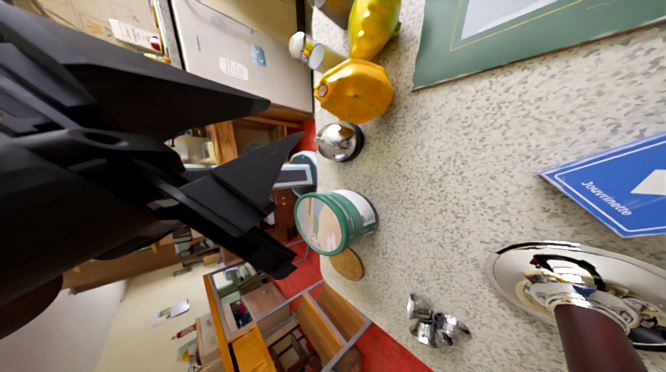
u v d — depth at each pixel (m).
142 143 0.057
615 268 0.111
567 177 0.113
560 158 0.125
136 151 0.053
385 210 0.247
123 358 2.435
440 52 0.161
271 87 1.140
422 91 0.182
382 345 1.384
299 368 2.164
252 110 0.108
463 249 0.183
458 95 0.161
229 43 0.945
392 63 0.200
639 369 0.072
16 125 0.052
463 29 0.147
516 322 0.162
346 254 0.324
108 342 2.652
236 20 0.913
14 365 1.463
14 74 0.053
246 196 0.058
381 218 0.255
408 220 0.223
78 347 2.139
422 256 0.219
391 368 1.359
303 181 1.155
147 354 2.486
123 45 1.060
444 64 0.161
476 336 0.190
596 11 0.102
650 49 0.096
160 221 0.064
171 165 0.073
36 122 0.055
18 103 0.057
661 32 0.093
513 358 0.169
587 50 0.109
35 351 1.651
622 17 0.097
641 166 0.094
